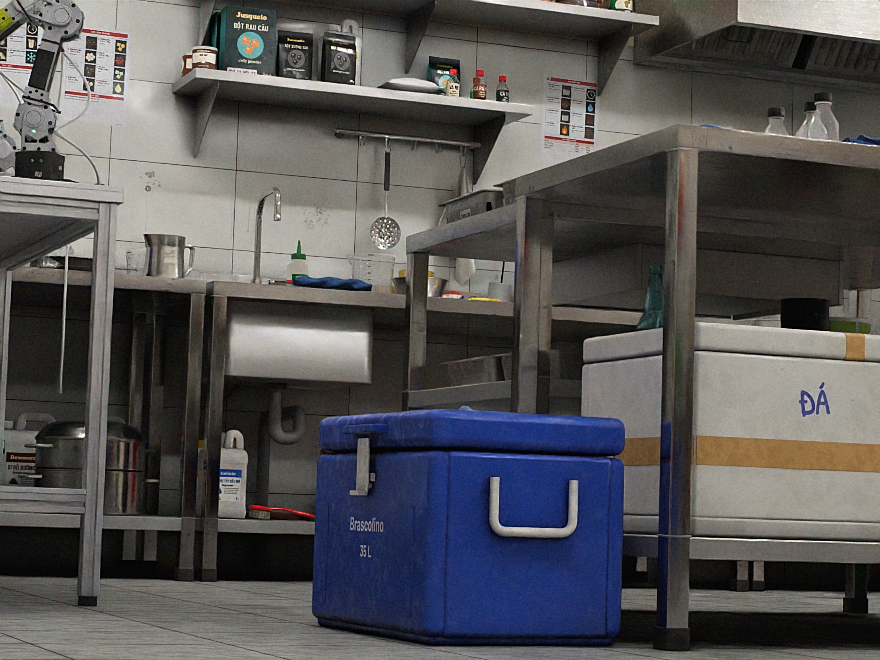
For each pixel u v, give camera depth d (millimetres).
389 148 6630
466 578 3270
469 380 4473
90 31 6367
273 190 6211
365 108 6590
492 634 3282
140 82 6416
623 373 3715
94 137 6350
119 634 3275
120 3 6409
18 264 5030
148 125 6416
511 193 4262
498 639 3296
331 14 6666
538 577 3321
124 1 6414
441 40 6803
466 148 6713
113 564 6280
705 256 4411
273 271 6534
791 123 7280
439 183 6766
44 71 4434
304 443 6533
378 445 3474
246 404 6471
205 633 3372
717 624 4217
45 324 6254
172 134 6442
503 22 6826
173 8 6471
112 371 6320
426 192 6746
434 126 6773
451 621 3255
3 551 6161
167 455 6366
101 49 6376
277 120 6573
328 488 3661
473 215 4457
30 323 6237
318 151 6617
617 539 3383
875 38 6602
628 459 3675
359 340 5979
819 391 3556
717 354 3487
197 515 5892
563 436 3356
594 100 6996
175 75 6459
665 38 6855
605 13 6724
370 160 6681
